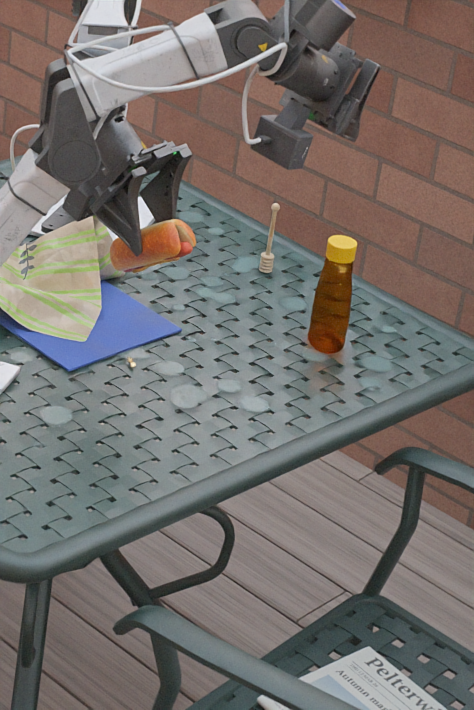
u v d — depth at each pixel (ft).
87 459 7.284
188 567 10.679
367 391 7.957
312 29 7.032
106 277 8.558
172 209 7.628
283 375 8.005
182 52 6.980
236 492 7.260
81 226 8.450
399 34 10.636
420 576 10.857
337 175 11.299
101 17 7.726
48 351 7.966
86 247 8.416
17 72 13.278
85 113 7.009
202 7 11.733
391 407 7.846
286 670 7.785
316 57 7.180
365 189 11.165
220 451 7.426
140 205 9.311
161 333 8.201
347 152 11.186
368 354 8.248
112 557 8.964
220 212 9.416
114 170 7.465
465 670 7.893
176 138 12.255
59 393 7.706
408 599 10.608
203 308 8.481
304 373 8.039
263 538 11.009
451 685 7.796
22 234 7.258
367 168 11.105
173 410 7.668
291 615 10.376
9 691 9.585
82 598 10.330
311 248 11.636
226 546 8.918
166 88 6.705
